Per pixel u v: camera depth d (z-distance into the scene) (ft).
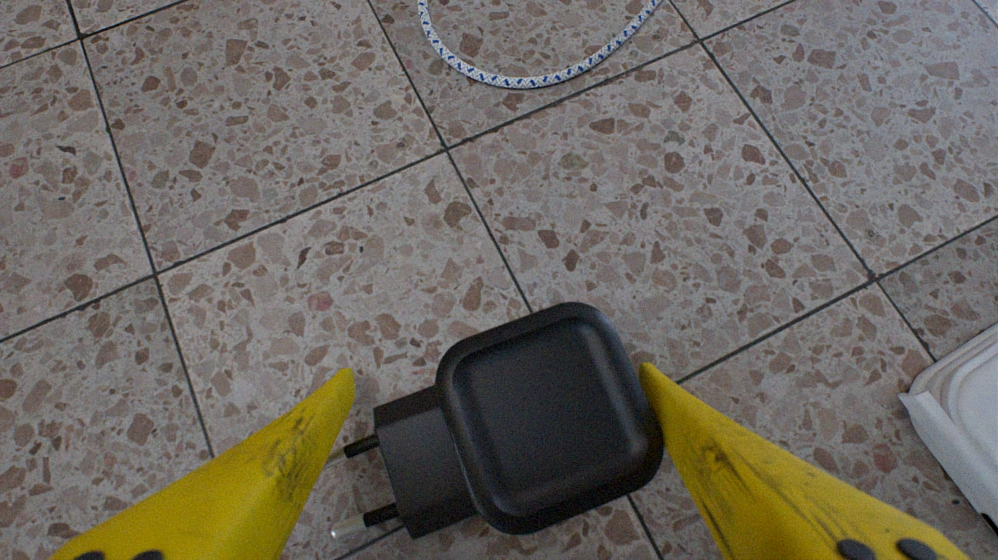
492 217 0.559
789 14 0.634
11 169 0.578
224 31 0.631
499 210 0.561
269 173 0.575
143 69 0.615
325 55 0.620
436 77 0.610
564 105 0.599
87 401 0.505
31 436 0.496
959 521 0.471
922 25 0.629
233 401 0.505
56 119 0.596
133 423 0.499
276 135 0.589
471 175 0.573
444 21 0.634
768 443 0.328
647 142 0.584
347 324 0.526
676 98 0.601
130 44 0.626
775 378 0.508
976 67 0.611
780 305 0.530
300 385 0.509
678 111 0.596
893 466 0.485
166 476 0.485
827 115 0.593
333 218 0.559
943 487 0.479
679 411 0.381
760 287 0.535
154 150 0.584
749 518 0.275
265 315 0.529
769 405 0.501
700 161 0.577
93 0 0.645
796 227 0.554
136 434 0.496
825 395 0.504
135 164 0.579
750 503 0.278
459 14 0.636
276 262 0.545
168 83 0.610
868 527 0.248
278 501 0.312
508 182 0.571
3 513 0.477
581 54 0.619
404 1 0.643
